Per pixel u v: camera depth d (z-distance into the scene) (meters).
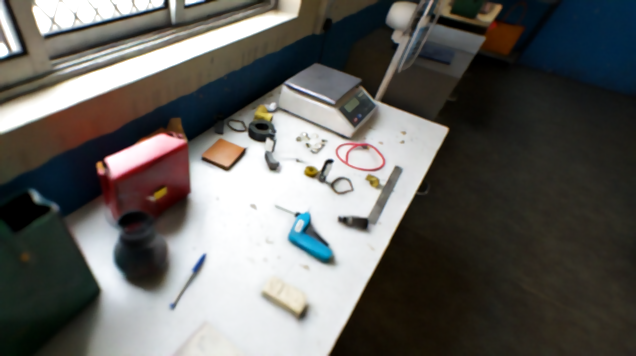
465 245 1.840
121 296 0.642
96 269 0.679
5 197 0.655
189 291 0.661
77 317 0.605
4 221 0.486
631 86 3.560
